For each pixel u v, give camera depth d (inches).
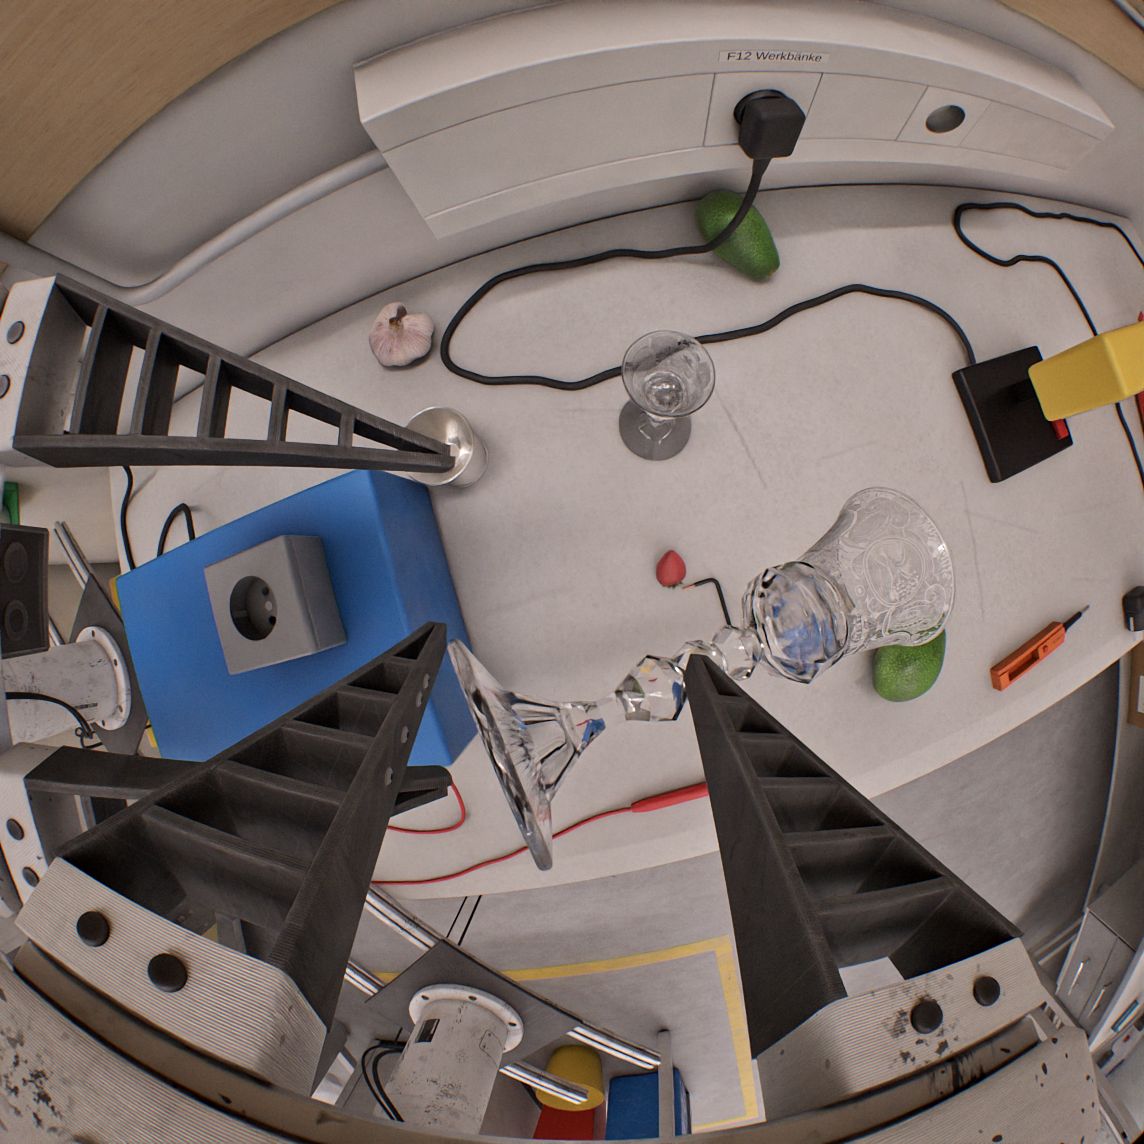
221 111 6.88
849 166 14.21
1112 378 7.36
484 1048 14.32
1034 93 5.26
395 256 15.82
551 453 17.04
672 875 50.30
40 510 21.14
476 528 17.38
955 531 15.47
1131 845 34.89
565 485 17.02
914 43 5.69
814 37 6.08
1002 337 14.81
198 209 9.65
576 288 16.78
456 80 6.97
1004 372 14.27
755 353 16.18
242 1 3.86
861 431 15.82
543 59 6.78
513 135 8.94
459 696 14.78
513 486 17.20
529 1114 47.95
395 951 54.51
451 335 17.18
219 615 11.56
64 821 2.54
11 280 7.12
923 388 15.45
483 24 6.87
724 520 16.48
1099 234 13.13
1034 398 13.02
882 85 7.24
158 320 2.65
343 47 6.62
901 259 15.28
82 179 5.75
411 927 17.35
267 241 12.39
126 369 3.06
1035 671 15.04
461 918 53.20
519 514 17.21
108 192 7.10
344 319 17.78
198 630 13.63
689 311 16.38
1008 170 9.70
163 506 19.00
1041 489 14.85
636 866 17.08
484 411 17.25
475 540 17.39
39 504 20.43
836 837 2.42
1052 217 13.62
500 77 7.04
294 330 18.06
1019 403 13.95
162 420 3.08
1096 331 13.62
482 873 17.74
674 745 16.83
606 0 6.56
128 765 2.88
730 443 16.38
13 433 2.11
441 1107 10.65
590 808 17.21
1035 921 43.76
